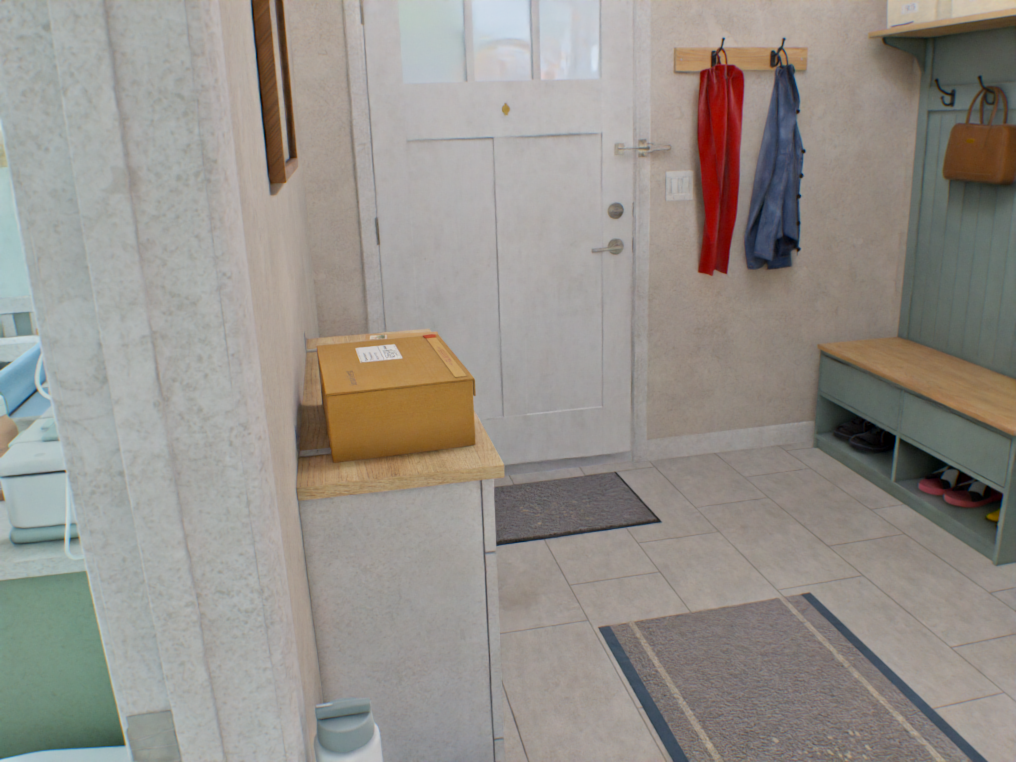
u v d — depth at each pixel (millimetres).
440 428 1273
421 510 1227
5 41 516
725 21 3125
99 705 1107
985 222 3019
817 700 2039
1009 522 2572
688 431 3586
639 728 1982
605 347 3398
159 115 548
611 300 3346
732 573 2653
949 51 3101
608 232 3265
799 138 3156
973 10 2665
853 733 1919
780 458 3536
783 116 3122
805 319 3551
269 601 667
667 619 2412
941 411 2808
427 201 3100
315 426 1405
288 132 1680
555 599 2549
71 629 1069
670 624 2387
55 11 508
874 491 3186
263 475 652
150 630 649
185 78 545
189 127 554
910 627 2322
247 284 629
